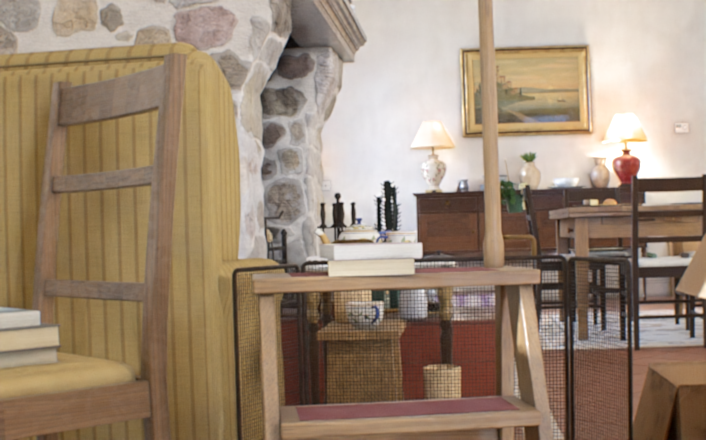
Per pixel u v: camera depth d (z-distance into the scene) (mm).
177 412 2052
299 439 1721
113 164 2064
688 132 9175
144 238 2058
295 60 5112
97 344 2068
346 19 4909
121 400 1625
